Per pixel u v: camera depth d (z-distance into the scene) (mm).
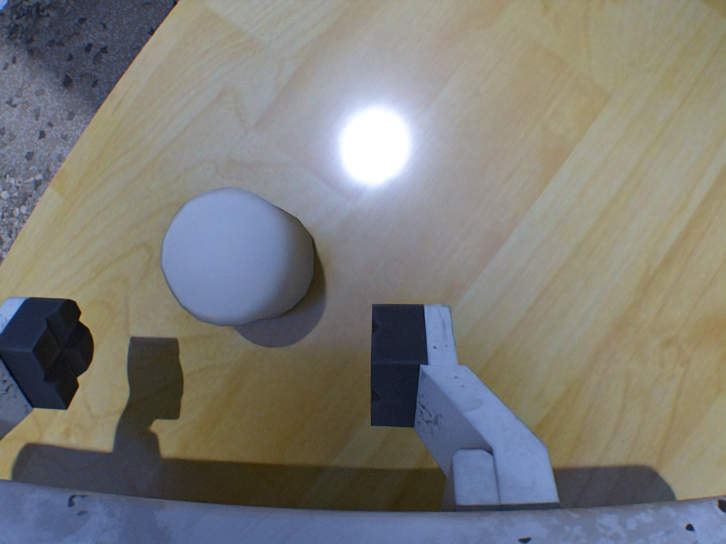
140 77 144
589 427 129
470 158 133
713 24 124
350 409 136
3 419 93
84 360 107
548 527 54
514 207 131
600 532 53
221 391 140
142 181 144
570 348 129
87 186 146
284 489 138
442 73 134
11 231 1127
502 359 132
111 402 145
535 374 130
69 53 1108
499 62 132
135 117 144
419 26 135
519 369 131
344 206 137
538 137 131
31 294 148
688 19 125
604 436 128
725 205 124
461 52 133
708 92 125
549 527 54
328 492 137
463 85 133
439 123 134
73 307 103
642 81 127
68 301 101
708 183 125
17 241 149
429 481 134
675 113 126
